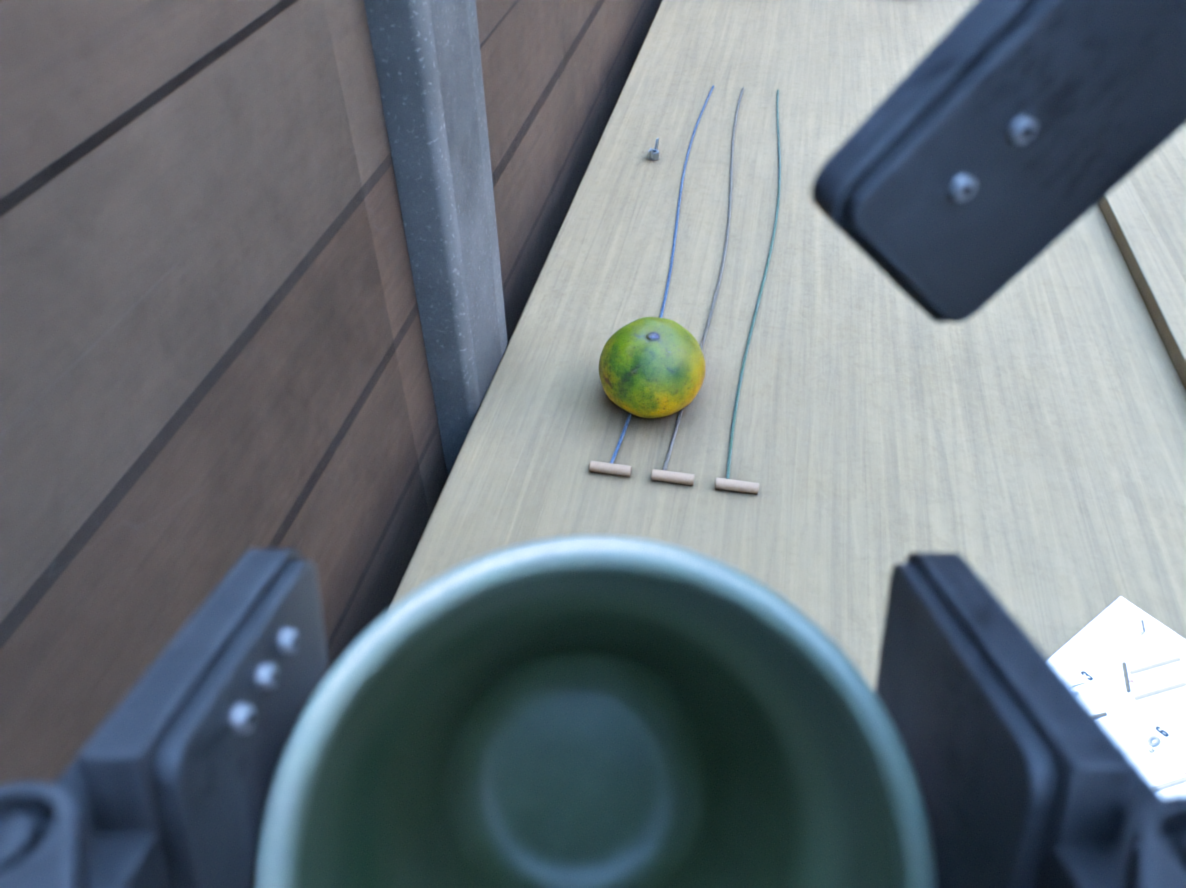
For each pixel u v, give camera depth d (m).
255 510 0.440
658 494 0.616
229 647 0.088
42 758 0.318
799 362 0.721
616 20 1.211
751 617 0.097
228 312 0.394
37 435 0.296
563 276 0.821
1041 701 0.077
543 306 0.786
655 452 0.647
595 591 0.105
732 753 0.131
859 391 0.694
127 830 0.074
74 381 0.309
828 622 0.536
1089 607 0.542
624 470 0.624
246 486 0.429
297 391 0.466
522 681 0.146
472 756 0.144
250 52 0.386
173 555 0.378
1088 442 0.647
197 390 0.379
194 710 0.078
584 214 0.904
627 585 0.102
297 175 0.437
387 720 0.105
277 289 0.433
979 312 0.768
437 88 0.518
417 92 0.514
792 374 0.710
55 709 0.321
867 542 0.582
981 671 0.083
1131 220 0.848
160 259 0.345
